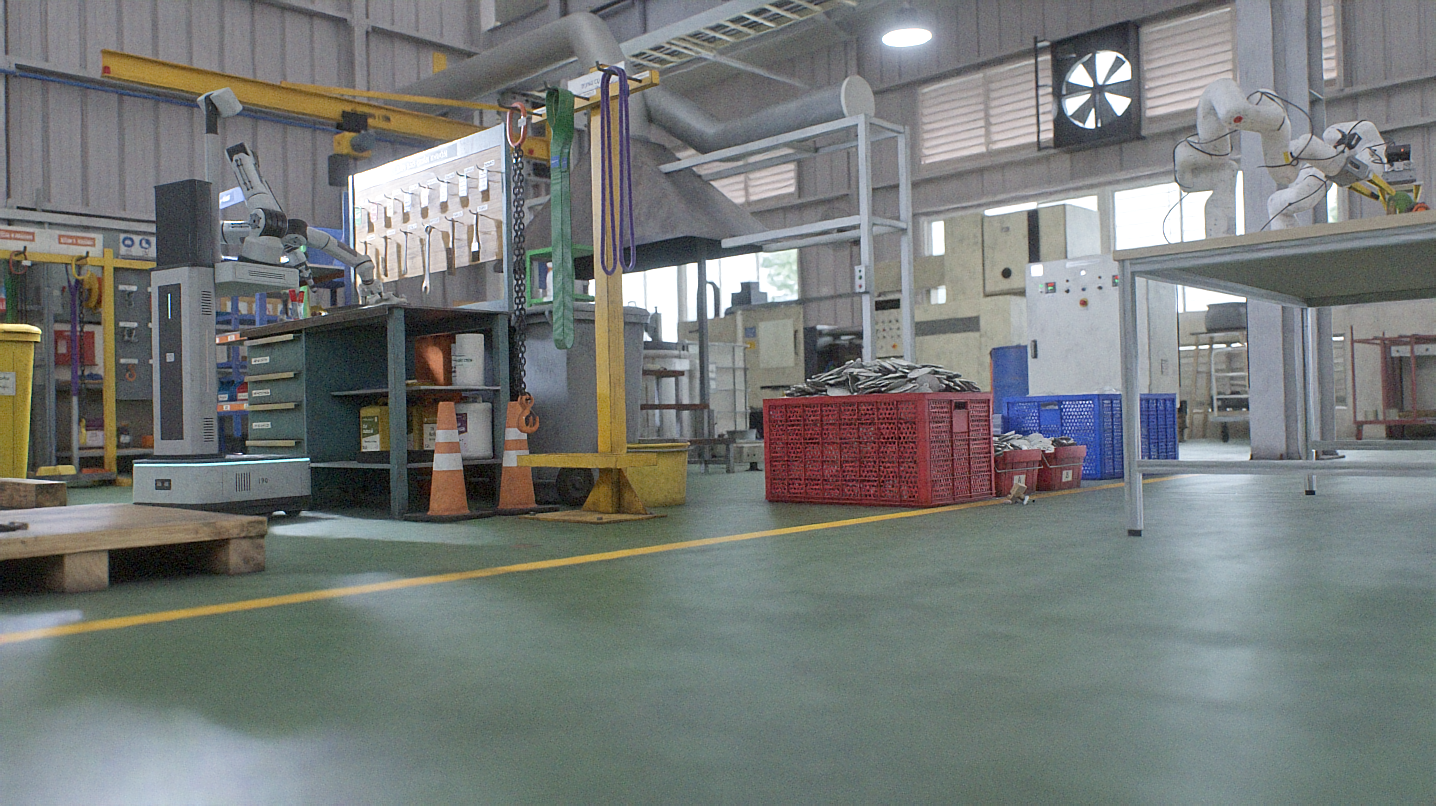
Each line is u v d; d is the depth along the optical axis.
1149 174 13.975
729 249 9.461
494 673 1.617
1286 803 1.008
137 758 1.238
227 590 2.534
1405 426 11.869
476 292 13.882
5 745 1.303
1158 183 13.819
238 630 2.020
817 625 1.928
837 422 4.545
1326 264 3.390
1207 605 2.028
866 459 4.450
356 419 5.135
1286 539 3.000
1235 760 1.135
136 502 4.402
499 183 4.886
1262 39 6.791
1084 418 5.790
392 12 13.170
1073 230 12.039
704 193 9.063
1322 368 7.519
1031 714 1.326
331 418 5.046
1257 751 1.162
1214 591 2.181
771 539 3.319
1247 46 6.852
